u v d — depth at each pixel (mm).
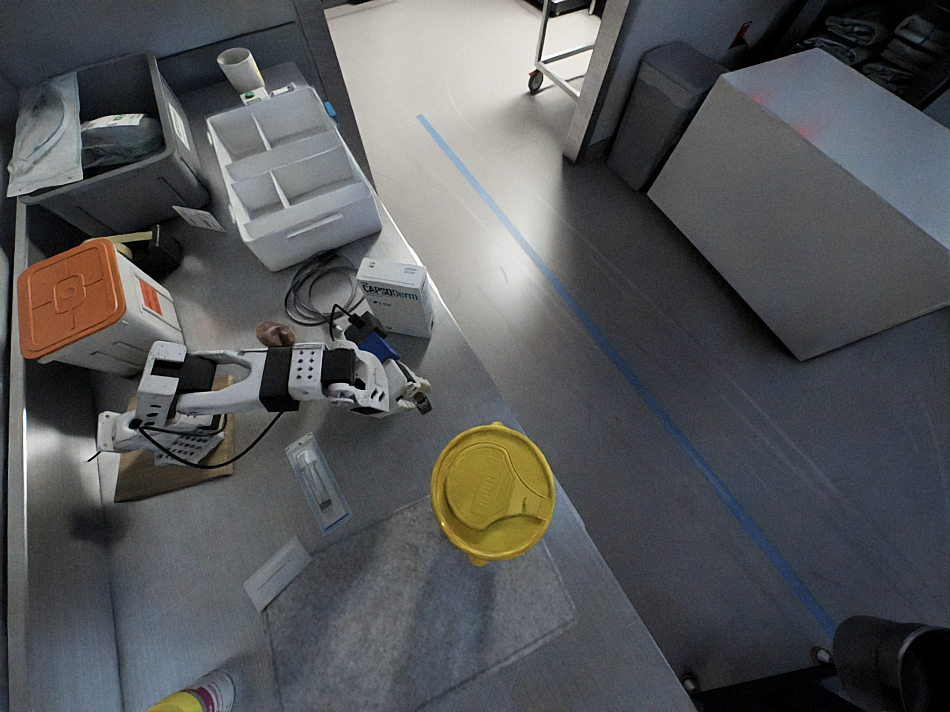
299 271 599
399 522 430
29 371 434
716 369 1458
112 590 402
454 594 397
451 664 370
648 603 1114
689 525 1209
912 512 1214
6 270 522
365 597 397
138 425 302
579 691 361
